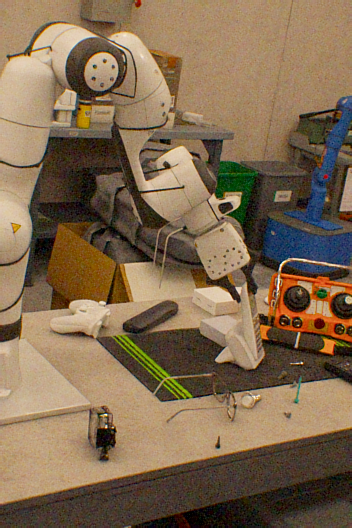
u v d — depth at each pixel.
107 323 2.254
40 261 5.239
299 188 6.011
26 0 4.995
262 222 5.957
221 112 5.936
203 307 2.453
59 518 1.602
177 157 2.009
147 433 1.795
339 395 2.080
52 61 1.691
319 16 6.098
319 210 5.674
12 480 1.584
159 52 4.976
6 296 1.774
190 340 2.238
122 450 1.724
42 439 1.721
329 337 2.386
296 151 6.282
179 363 2.106
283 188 5.936
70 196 5.546
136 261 3.741
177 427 1.834
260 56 5.952
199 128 5.173
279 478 1.882
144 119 1.816
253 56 5.922
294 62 6.116
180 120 5.315
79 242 3.839
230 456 1.779
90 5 5.079
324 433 1.906
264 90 6.062
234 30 5.777
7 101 1.663
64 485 1.591
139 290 3.599
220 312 2.429
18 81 1.654
